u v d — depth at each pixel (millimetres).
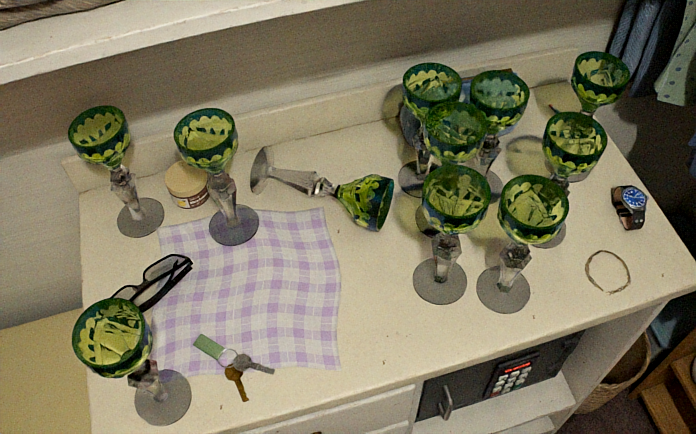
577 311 816
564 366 1329
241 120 942
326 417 820
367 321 819
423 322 815
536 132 1008
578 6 961
